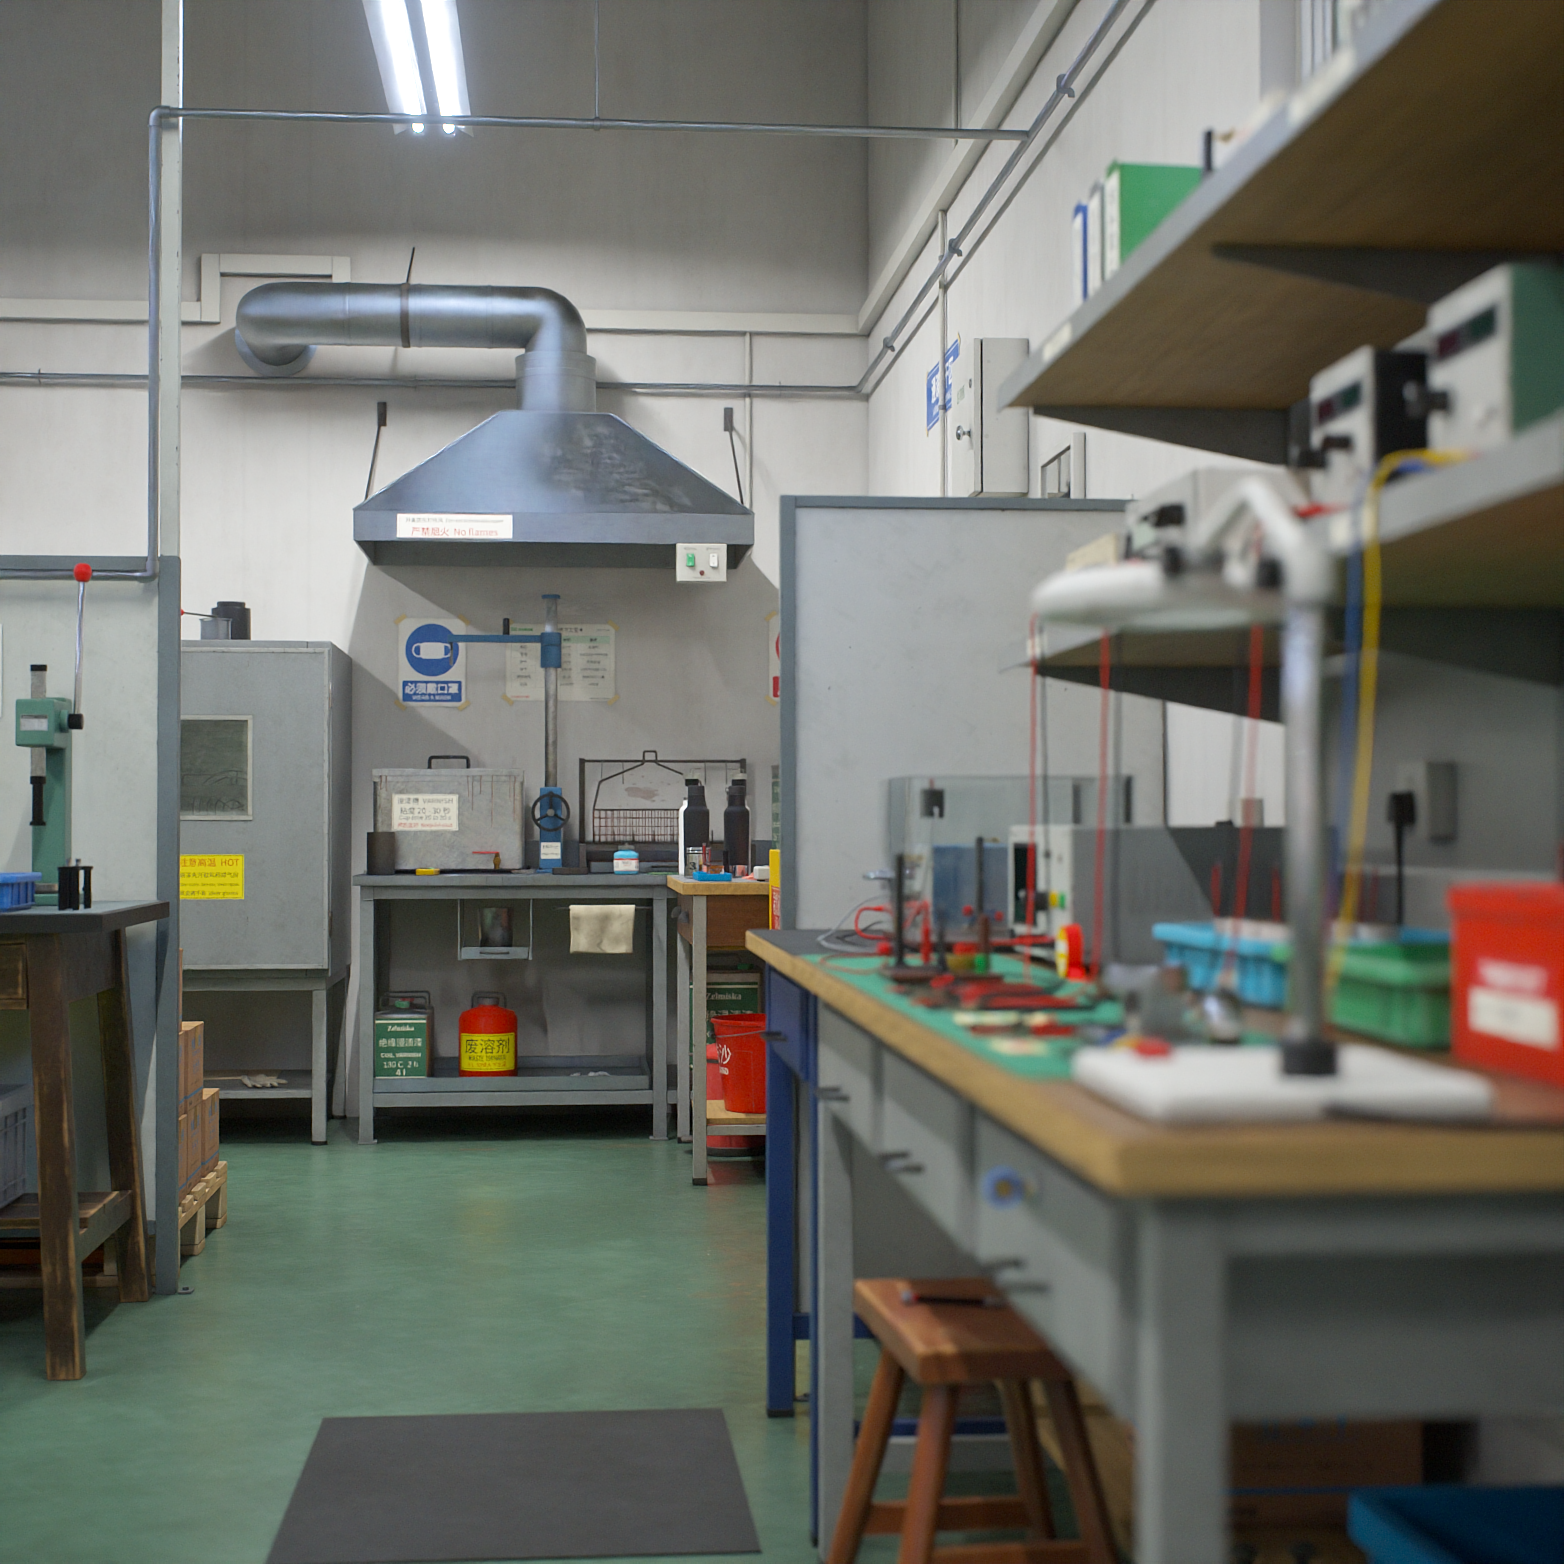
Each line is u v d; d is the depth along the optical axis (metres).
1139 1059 1.497
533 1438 3.646
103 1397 3.926
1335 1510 2.593
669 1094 7.123
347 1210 5.827
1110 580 1.638
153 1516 3.250
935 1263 3.927
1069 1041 1.846
